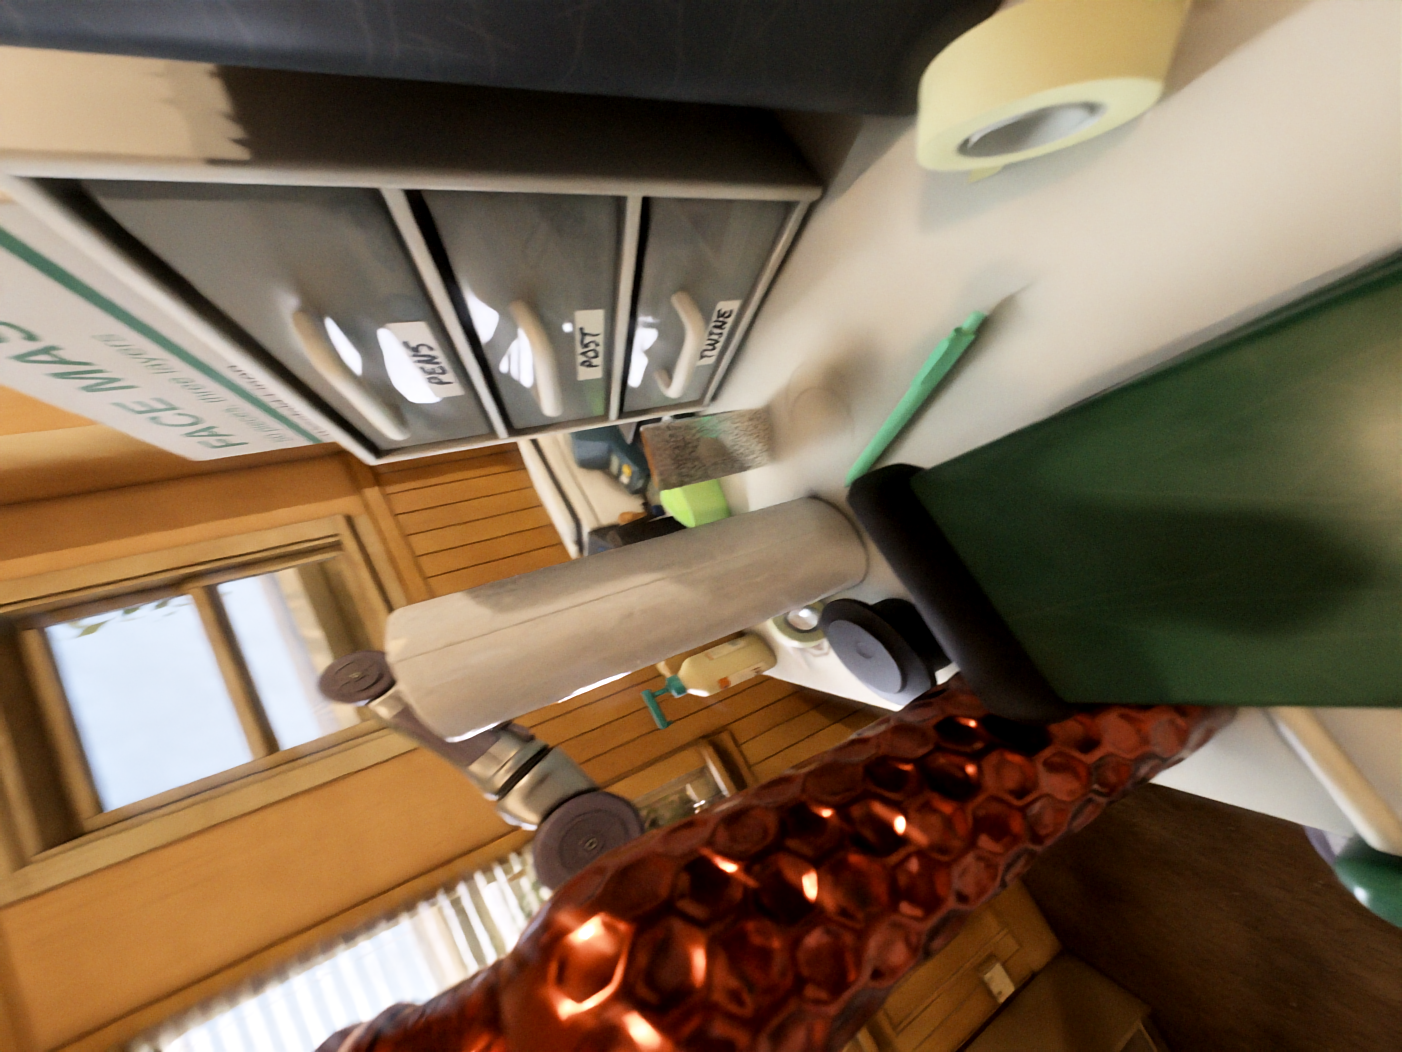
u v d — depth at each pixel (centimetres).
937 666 27.4
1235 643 9.1
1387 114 9.2
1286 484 8.0
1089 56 9.5
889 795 12.7
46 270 15.0
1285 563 8.3
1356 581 7.8
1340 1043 90.7
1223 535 8.8
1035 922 158.4
